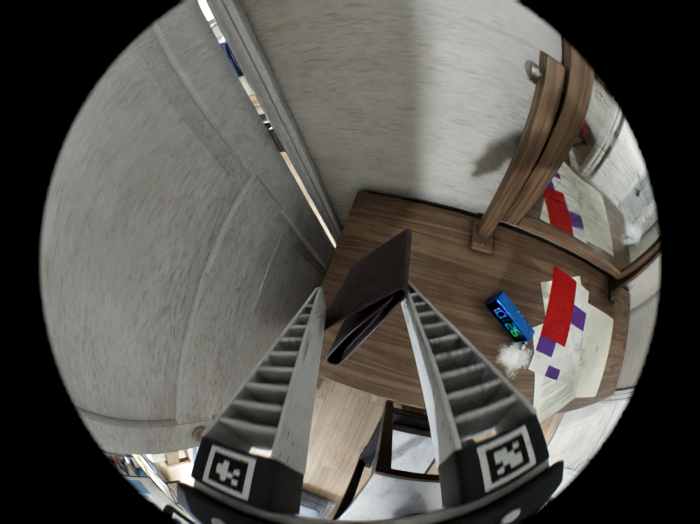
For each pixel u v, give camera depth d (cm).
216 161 36.1
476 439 88.7
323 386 122.0
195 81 21.1
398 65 24.4
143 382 22.4
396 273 12.9
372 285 13.8
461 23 11.2
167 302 31.1
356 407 114.0
